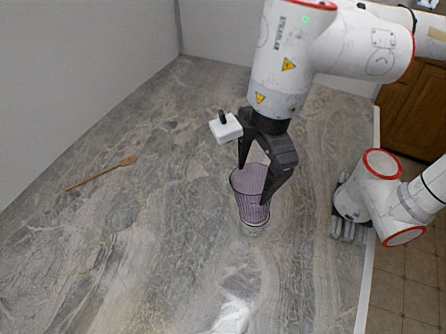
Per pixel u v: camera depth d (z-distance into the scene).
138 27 1.166
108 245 0.737
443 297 1.211
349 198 0.735
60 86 0.888
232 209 0.832
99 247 0.731
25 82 0.752
